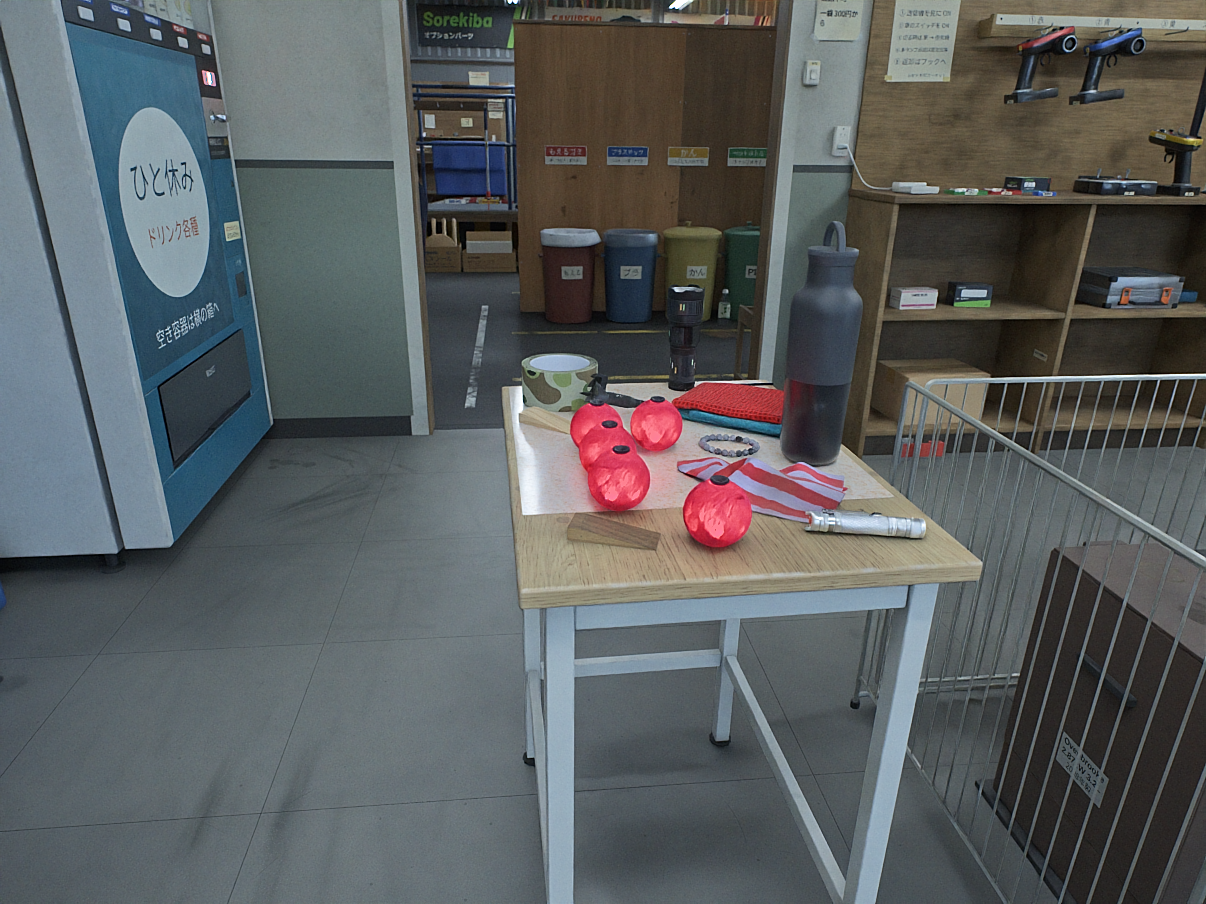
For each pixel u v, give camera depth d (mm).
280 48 2328
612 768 1332
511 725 1426
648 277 4501
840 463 875
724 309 4526
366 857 1161
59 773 1307
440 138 12549
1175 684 914
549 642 669
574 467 855
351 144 2443
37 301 1627
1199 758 884
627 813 1243
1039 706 1157
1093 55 2407
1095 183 2483
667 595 642
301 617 1739
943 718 1457
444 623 1724
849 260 786
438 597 1821
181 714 1443
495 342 4106
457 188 6981
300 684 1526
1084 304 2675
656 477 832
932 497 2368
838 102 2543
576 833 1206
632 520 738
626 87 4434
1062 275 2544
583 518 712
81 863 1146
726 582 645
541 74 4366
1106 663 838
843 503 780
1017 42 2517
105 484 1804
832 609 703
